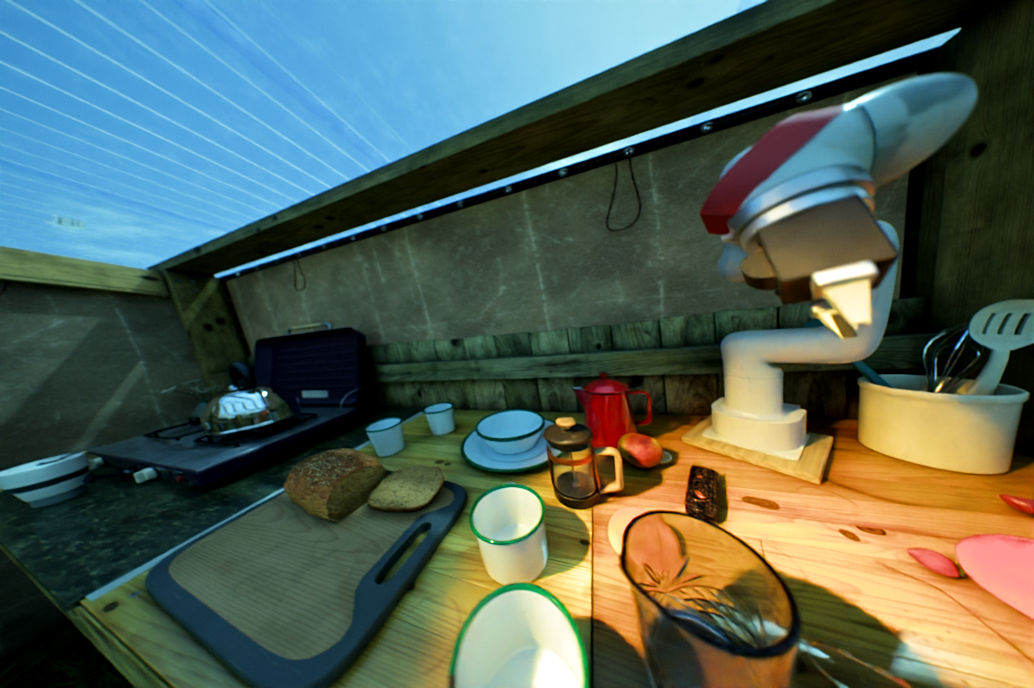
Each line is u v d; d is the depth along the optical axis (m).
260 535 0.353
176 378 1.089
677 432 0.547
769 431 0.414
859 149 0.168
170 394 1.069
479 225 0.740
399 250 0.850
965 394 0.366
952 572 0.224
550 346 0.713
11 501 0.547
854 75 0.449
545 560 0.278
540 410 0.769
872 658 0.183
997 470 0.337
